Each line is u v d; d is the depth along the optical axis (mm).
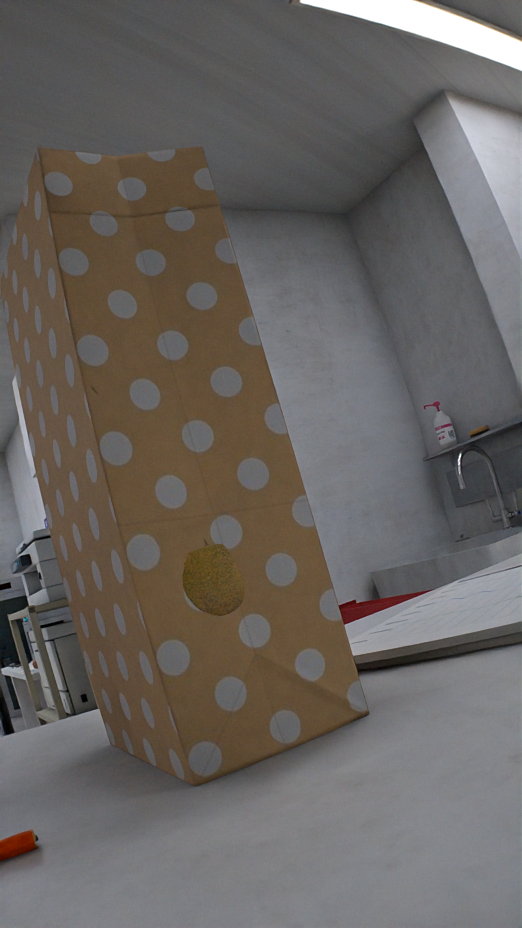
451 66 2145
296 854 174
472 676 318
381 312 3134
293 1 1657
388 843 165
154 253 324
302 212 3060
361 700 309
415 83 2219
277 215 2982
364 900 137
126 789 282
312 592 312
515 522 2694
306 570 314
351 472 2822
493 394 2678
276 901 147
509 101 2444
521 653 329
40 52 1595
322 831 186
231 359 324
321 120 2347
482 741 222
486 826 156
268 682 294
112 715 365
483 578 601
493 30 1941
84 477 309
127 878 181
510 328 2309
